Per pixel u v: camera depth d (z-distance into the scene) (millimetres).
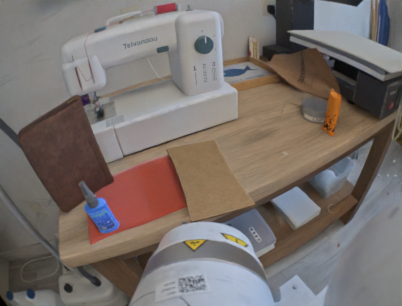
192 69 476
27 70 603
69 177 353
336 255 987
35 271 938
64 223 356
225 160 446
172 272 90
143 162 481
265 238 854
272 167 442
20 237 923
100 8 628
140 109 492
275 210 1032
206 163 434
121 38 392
